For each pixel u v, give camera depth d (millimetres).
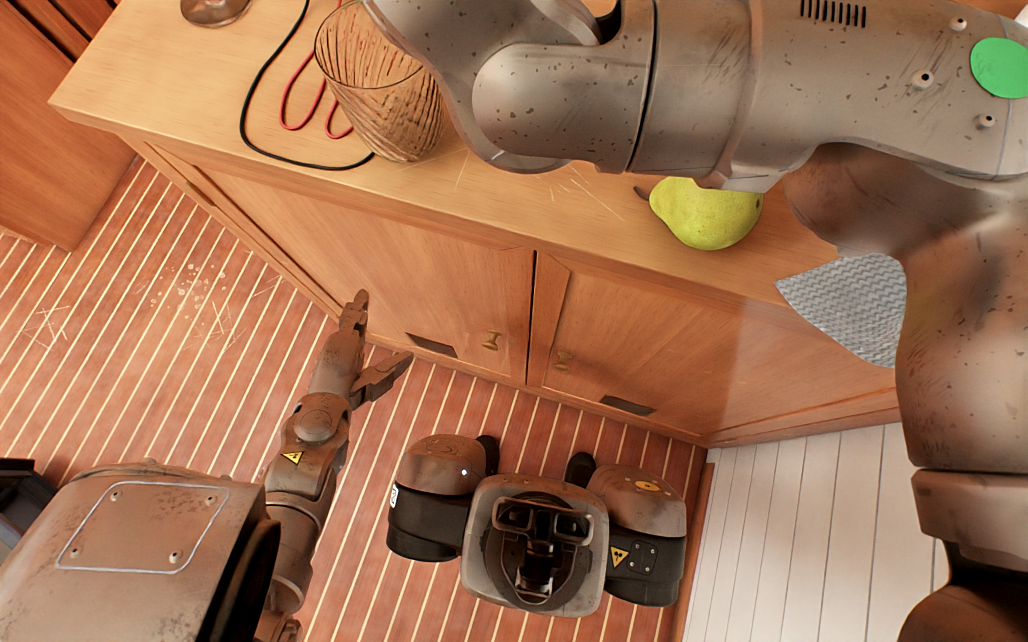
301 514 370
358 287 814
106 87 458
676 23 155
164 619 122
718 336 535
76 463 1232
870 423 633
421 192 416
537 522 415
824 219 191
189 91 454
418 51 158
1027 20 424
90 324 1346
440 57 161
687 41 153
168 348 1320
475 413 1248
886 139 148
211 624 130
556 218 405
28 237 1290
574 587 403
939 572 485
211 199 623
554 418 1240
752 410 763
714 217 337
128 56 469
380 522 1174
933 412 150
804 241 394
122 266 1398
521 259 498
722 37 153
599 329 635
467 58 162
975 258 153
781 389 631
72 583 130
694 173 180
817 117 150
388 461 1216
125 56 469
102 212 1454
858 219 180
